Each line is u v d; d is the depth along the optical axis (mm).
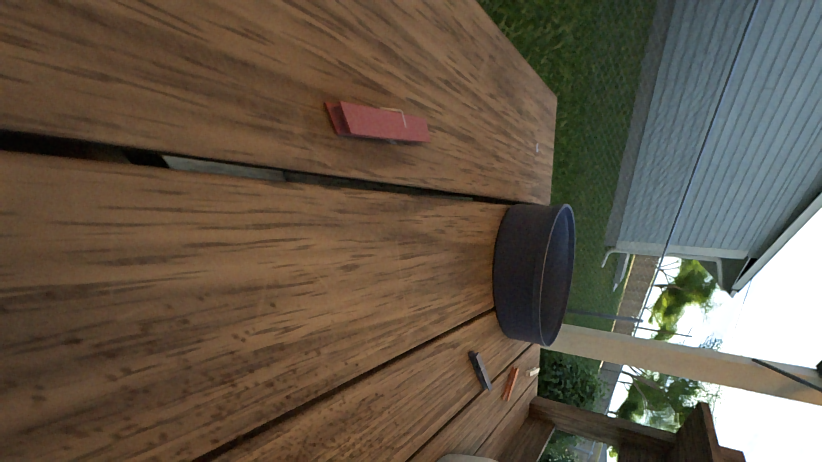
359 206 146
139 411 98
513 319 329
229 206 102
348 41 120
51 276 76
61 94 70
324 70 116
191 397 109
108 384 90
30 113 67
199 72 88
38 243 73
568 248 359
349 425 184
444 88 171
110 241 82
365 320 170
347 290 154
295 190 119
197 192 95
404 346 208
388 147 151
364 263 158
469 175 216
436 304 227
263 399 132
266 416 136
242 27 93
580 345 929
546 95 285
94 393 88
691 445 459
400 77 145
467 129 199
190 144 90
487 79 202
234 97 96
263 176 438
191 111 88
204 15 85
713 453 379
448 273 229
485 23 185
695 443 445
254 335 121
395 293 185
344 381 170
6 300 71
